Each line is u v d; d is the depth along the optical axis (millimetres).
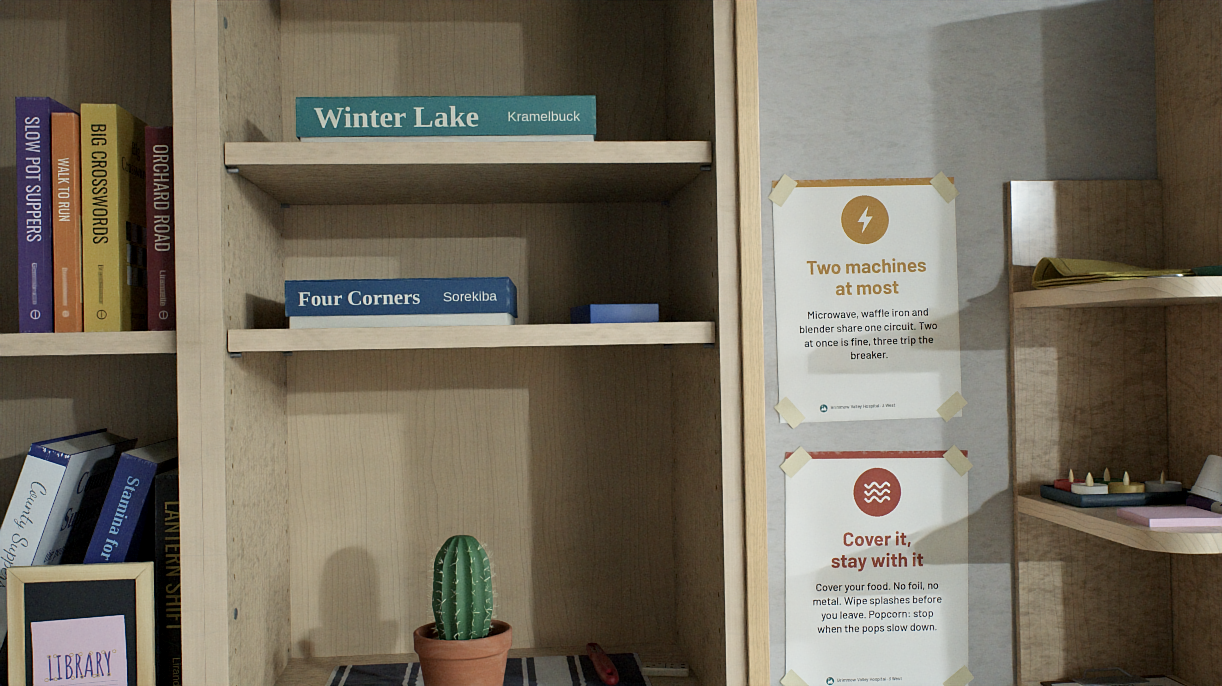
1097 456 1405
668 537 1357
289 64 1322
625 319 1118
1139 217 1412
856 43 1393
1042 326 1400
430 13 1337
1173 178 1393
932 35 1402
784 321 1381
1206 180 1328
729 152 1057
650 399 1357
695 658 1219
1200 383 1347
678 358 1296
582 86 1352
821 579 1383
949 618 1397
